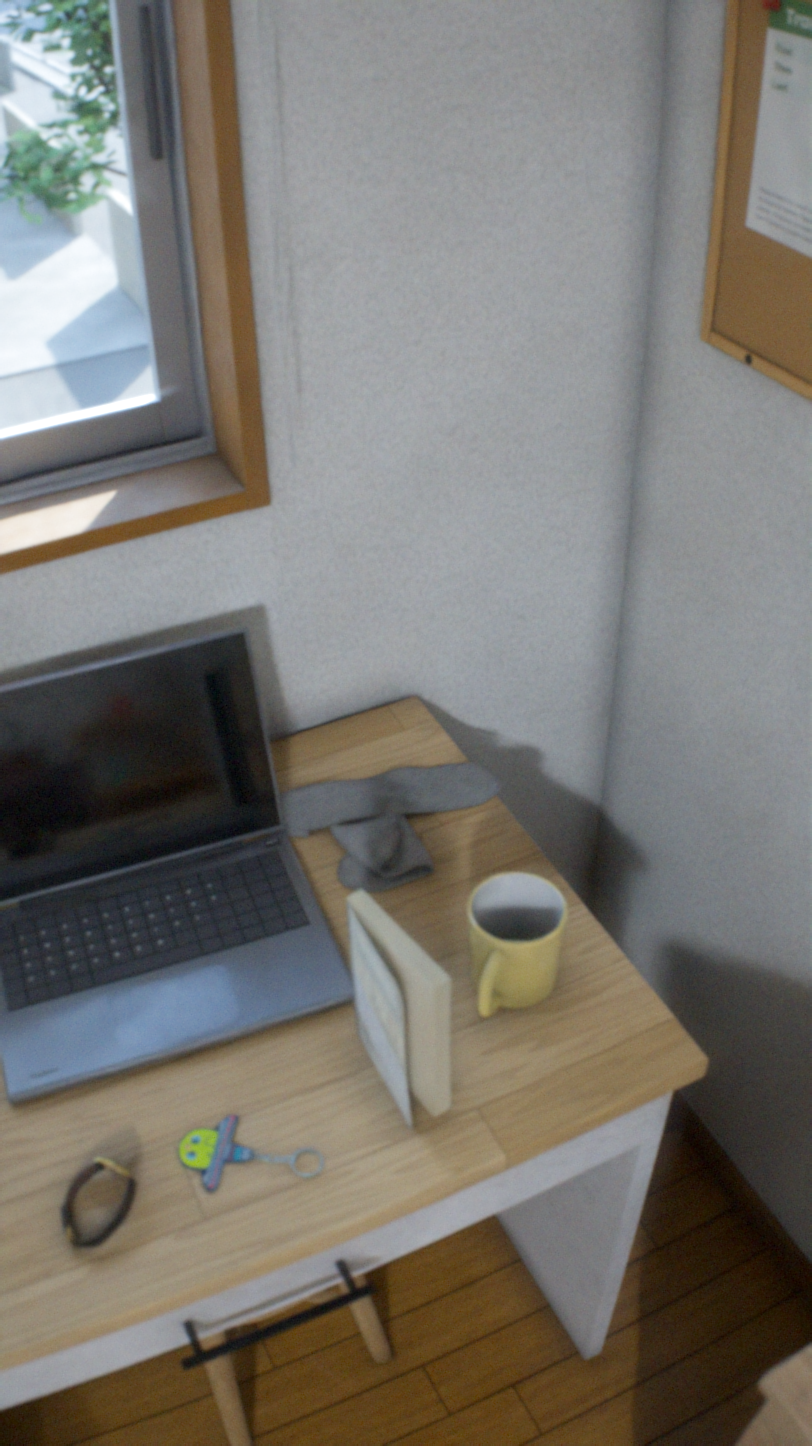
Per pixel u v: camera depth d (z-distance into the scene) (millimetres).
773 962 1323
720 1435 1280
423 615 1286
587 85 1016
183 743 1070
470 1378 1359
